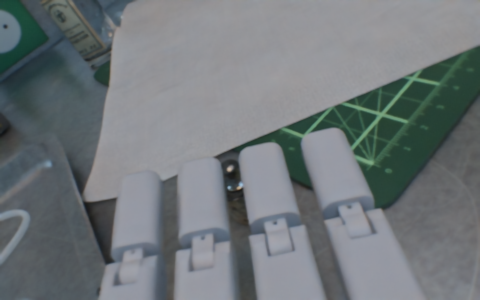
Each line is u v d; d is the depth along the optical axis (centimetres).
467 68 18.3
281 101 22.5
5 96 46.6
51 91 40.8
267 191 11.9
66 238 22.5
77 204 20.9
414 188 15.7
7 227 26.1
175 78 29.7
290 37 26.8
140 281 10.6
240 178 17.3
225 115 23.8
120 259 12.1
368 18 24.4
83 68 41.2
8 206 27.9
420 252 13.9
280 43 26.8
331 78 22.0
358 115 19.3
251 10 32.3
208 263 10.9
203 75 28.3
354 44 23.2
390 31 22.6
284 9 30.0
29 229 24.8
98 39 37.0
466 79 17.9
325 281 14.7
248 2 33.6
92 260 17.5
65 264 21.1
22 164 28.8
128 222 12.3
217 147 22.2
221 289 9.8
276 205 11.5
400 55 20.8
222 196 12.5
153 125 26.9
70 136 31.8
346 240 10.1
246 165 12.9
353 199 11.2
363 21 24.4
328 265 15.1
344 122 19.4
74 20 36.1
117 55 36.3
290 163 19.1
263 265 10.1
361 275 9.2
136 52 35.9
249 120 22.5
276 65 25.2
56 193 26.3
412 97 18.6
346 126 19.2
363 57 22.0
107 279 10.9
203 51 30.9
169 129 25.6
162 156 24.2
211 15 35.1
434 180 15.5
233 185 17.3
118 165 25.7
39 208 25.9
